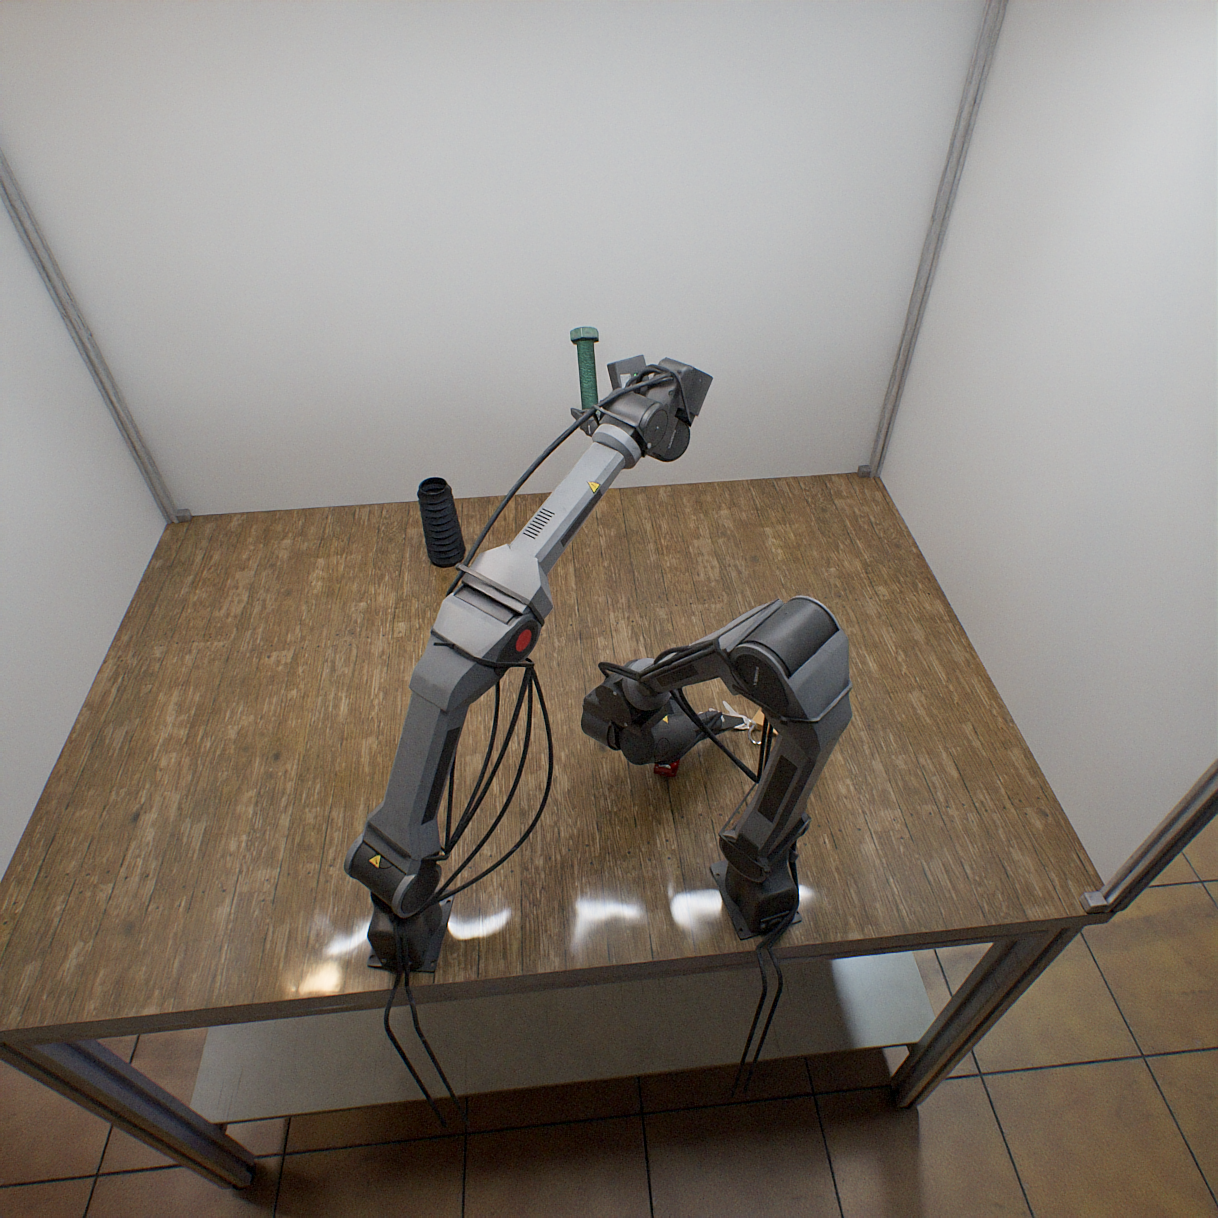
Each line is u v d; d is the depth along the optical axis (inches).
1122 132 33.45
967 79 43.43
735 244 48.50
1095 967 68.94
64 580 45.08
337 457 55.90
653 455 37.25
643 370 36.24
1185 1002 66.93
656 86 42.32
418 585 52.82
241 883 38.36
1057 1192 57.87
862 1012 57.67
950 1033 50.82
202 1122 51.42
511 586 31.22
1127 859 36.49
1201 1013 66.33
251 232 45.23
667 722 38.03
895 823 40.53
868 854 39.35
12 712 40.11
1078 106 36.01
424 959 35.50
